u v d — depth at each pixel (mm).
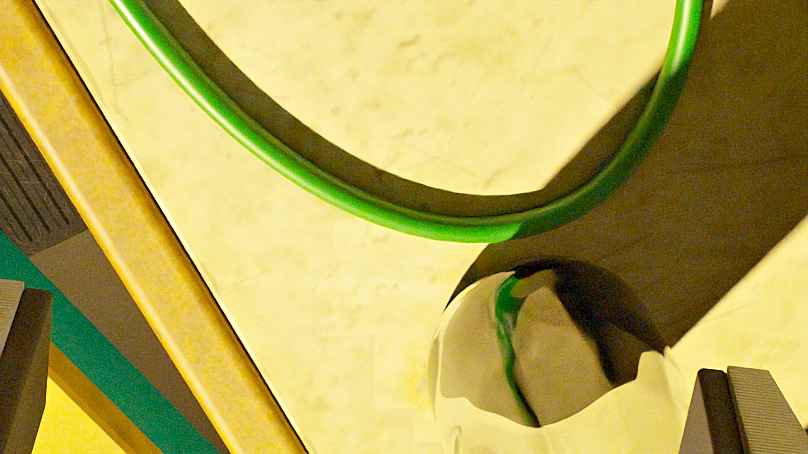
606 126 344
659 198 352
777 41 341
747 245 359
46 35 322
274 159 333
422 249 350
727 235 358
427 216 343
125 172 335
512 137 342
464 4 330
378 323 355
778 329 369
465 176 344
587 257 356
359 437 366
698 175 351
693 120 346
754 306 366
